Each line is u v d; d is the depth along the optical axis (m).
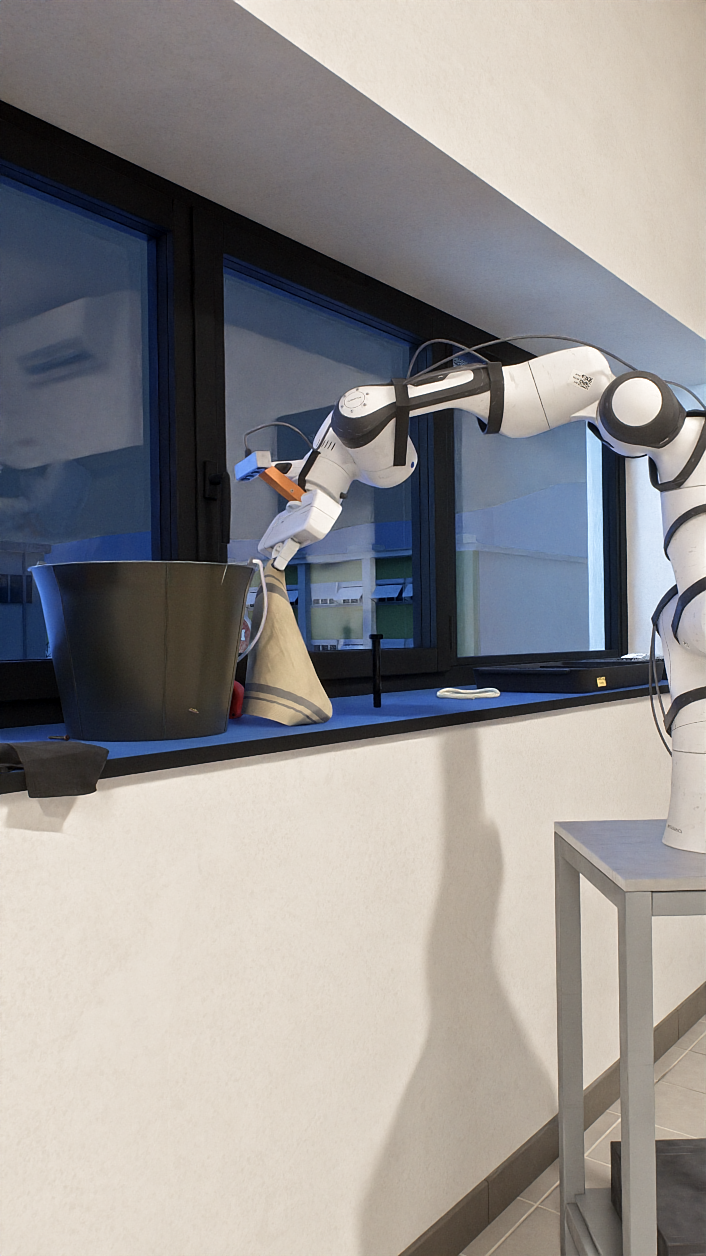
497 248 2.114
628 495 3.460
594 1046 2.133
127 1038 1.120
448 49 1.706
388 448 1.482
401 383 1.438
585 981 2.101
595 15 2.212
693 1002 2.615
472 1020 1.726
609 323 2.637
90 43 1.368
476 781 1.748
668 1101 2.192
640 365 3.055
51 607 1.291
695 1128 2.071
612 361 3.005
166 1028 1.166
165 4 1.287
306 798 1.376
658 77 2.526
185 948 1.192
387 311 2.279
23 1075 1.012
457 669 2.546
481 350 2.679
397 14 1.582
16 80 1.455
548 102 2.015
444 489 2.466
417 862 1.595
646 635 3.423
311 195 1.848
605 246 2.239
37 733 1.409
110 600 1.242
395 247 2.101
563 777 2.029
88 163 1.608
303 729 1.409
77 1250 1.062
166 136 1.624
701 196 2.789
